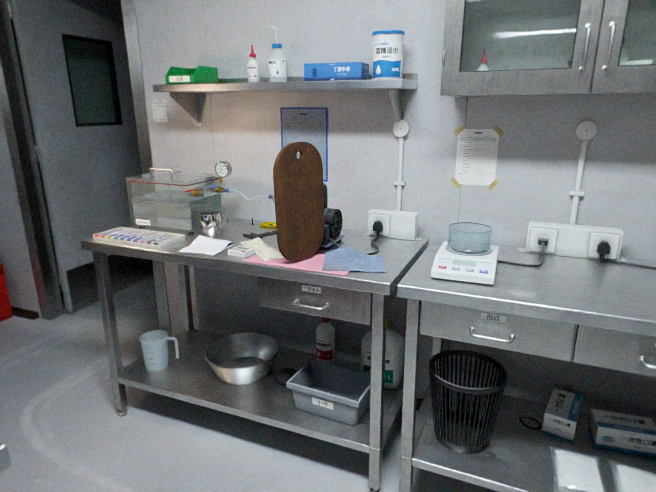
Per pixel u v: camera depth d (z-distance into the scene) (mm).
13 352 2726
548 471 1554
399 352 1947
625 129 1625
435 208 1946
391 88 1708
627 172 1655
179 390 1996
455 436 1707
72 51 3396
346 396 1938
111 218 3448
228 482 1777
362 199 2060
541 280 1461
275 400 1923
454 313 1414
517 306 1307
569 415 1693
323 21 1928
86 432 2056
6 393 2342
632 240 1703
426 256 1695
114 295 3525
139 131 2432
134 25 2278
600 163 1679
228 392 1979
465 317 1404
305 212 1608
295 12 1963
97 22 3188
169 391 1993
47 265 3062
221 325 2566
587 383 1892
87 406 2232
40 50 2840
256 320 2463
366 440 1693
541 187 1772
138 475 1816
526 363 1966
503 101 1747
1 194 2988
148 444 1979
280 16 1992
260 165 2215
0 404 2257
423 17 1779
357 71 1765
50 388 2377
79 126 3137
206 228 1934
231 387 2013
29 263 3060
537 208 1796
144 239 1894
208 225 1928
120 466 1862
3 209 3019
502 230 1866
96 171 3287
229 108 2200
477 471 1552
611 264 1603
